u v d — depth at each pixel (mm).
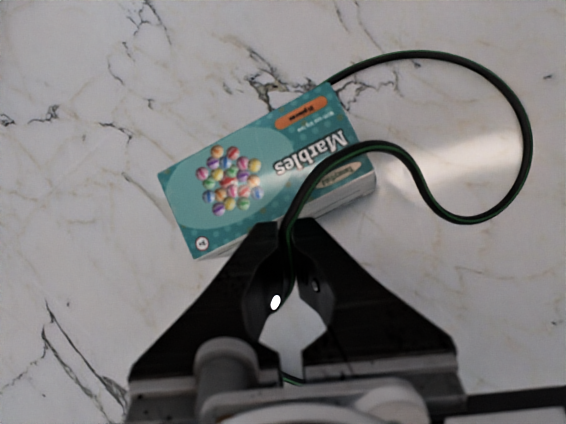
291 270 191
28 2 353
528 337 269
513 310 271
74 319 329
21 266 340
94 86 337
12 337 338
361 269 157
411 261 285
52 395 329
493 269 275
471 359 274
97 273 327
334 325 135
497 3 284
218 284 157
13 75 352
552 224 270
